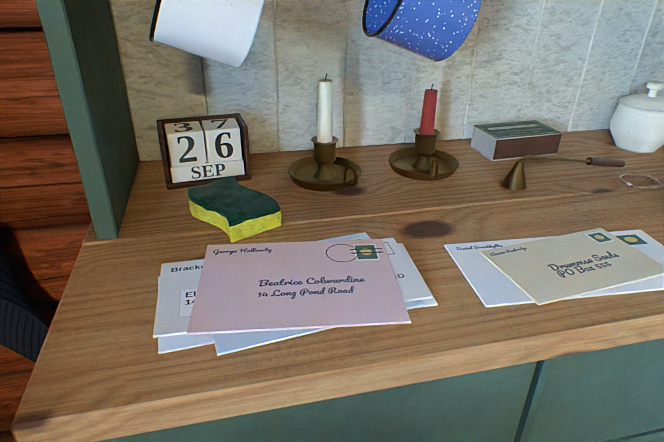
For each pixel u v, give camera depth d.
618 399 0.509
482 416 0.466
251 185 0.659
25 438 0.330
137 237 0.536
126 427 0.347
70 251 0.808
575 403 0.493
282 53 0.697
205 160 0.644
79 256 0.502
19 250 0.790
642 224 0.583
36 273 0.806
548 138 0.761
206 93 0.698
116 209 0.540
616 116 0.794
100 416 0.336
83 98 0.458
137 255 0.505
